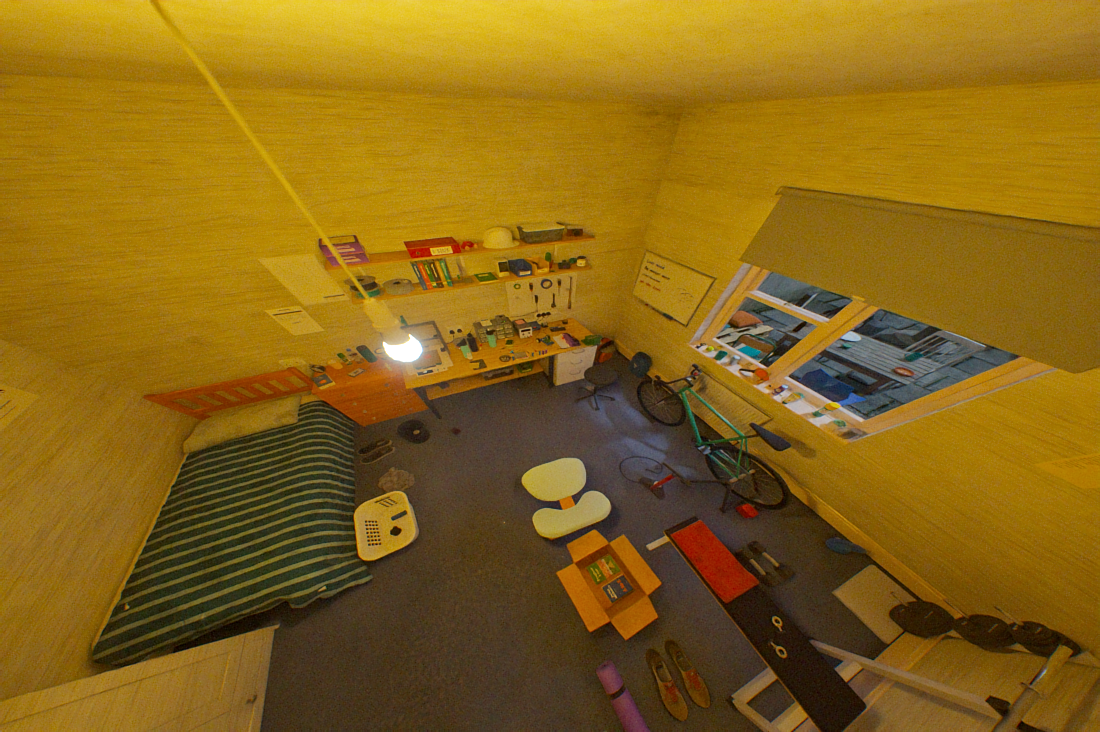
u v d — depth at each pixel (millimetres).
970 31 464
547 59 682
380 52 638
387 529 2129
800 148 1461
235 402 2415
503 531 2129
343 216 1671
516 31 491
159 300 1677
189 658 1258
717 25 452
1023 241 1037
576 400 3115
